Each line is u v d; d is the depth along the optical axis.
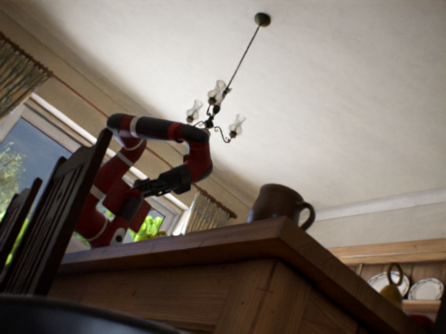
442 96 3.260
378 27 3.013
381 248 3.898
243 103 4.155
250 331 0.645
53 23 4.274
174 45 3.890
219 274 0.801
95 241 2.106
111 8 3.822
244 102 4.139
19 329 0.271
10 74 4.111
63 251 1.242
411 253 3.704
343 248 4.190
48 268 1.210
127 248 1.037
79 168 1.441
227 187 5.392
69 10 4.043
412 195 4.276
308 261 0.676
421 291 3.617
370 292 0.743
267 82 3.820
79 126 4.486
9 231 1.872
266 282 0.682
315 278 0.716
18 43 4.298
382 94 3.454
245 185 5.321
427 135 3.613
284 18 3.240
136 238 6.326
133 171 4.830
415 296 3.614
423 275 3.712
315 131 4.086
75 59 4.562
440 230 3.898
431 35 2.915
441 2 2.720
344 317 0.771
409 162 3.943
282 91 3.838
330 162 4.363
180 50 3.911
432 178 3.995
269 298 0.675
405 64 3.163
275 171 4.847
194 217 4.899
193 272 0.870
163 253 0.902
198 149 1.783
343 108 3.727
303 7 3.109
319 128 4.034
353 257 4.139
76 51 4.487
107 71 4.557
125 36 4.036
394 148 3.875
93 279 1.228
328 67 3.444
